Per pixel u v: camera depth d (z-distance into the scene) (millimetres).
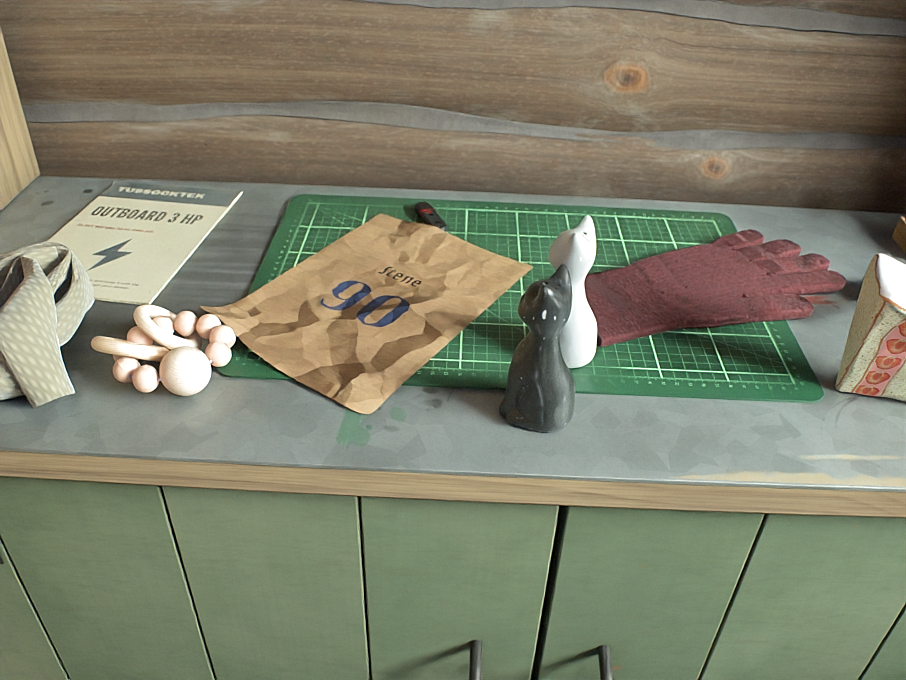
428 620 621
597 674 660
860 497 508
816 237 779
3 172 770
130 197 796
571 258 533
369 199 807
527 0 752
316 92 806
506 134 830
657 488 508
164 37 772
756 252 722
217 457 507
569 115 813
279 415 542
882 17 749
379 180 857
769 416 556
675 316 632
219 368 576
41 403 523
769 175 839
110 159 852
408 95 805
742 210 822
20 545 586
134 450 509
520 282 686
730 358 606
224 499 546
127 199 792
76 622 643
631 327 618
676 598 595
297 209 785
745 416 556
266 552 578
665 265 700
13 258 604
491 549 567
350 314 636
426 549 570
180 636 648
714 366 597
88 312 634
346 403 550
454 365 588
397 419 542
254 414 542
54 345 536
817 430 546
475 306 650
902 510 514
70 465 515
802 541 553
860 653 633
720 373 590
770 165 835
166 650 662
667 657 642
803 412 561
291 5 758
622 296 654
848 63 768
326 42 773
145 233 735
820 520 540
